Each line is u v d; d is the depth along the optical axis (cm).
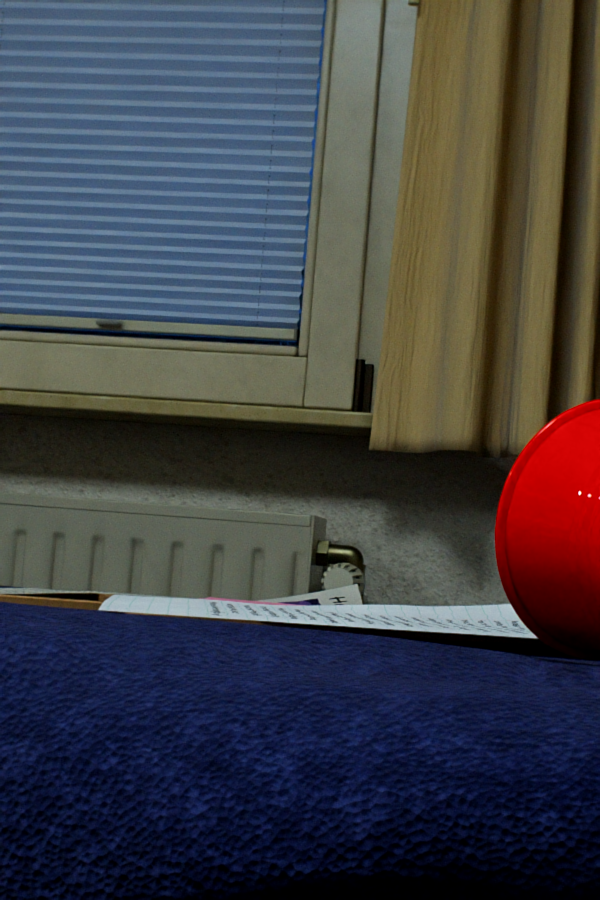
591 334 184.0
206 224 220.8
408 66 219.1
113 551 195.7
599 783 34.8
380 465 204.4
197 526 194.3
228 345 217.9
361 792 35.7
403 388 192.4
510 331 192.1
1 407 204.0
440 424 186.2
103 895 36.4
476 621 75.0
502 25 188.4
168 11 224.5
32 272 224.2
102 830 36.8
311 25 221.8
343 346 214.8
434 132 195.6
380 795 35.5
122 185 223.8
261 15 222.4
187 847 36.1
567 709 37.6
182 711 38.3
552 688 39.1
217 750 37.3
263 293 218.6
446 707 37.8
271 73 222.2
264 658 41.3
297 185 219.2
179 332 219.5
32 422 212.7
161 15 225.0
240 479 207.3
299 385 215.3
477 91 188.6
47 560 197.0
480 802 34.9
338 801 35.7
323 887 35.1
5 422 213.3
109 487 210.1
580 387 183.2
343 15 219.2
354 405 213.9
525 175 192.7
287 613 68.0
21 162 226.0
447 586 201.6
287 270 218.0
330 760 36.6
